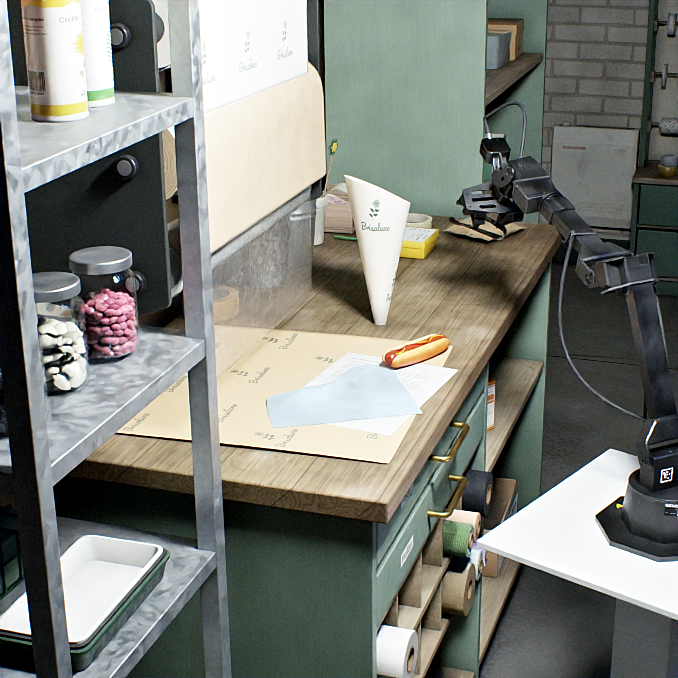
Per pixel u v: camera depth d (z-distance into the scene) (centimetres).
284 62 219.0
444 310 256.2
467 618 272.4
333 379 223.4
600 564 198.8
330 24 317.4
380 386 219.8
